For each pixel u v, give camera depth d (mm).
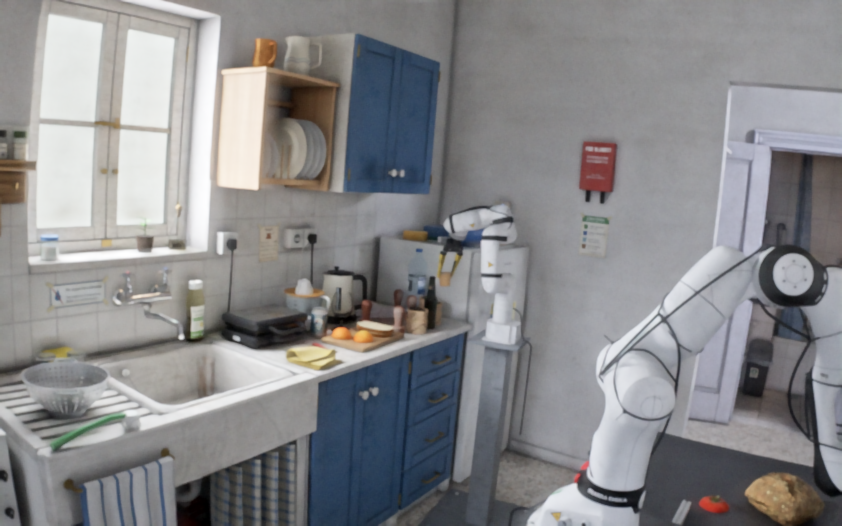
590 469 1091
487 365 2570
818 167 5145
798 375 4717
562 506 1109
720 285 996
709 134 2831
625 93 3043
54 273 1771
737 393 4732
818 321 956
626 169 3070
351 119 2408
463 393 2949
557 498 1134
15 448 1315
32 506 1299
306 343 2340
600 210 3159
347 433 2210
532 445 3440
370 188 2567
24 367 1707
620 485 1045
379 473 2426
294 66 2329
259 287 2539
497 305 2545
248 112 2157
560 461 3345
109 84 1980
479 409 2600
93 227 2010
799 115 3761
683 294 1026
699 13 2803
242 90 2170
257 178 2148
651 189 3007
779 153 5337
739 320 3960
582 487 1096
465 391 2943
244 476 1838
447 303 2968
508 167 3428
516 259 3173
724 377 4023
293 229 2613
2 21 1509
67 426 1404
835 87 2485
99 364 1852
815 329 969
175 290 2182
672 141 2933
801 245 4699
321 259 2845
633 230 3071
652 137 2986
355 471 2271
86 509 1243
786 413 4273
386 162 2637
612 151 3059
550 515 1123
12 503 1263
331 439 2135
